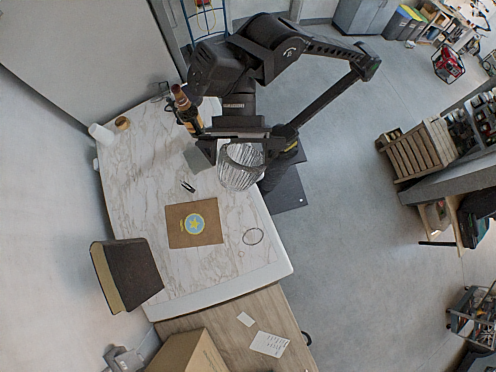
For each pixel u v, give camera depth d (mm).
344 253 1494
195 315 715
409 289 1426
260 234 670
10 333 135
